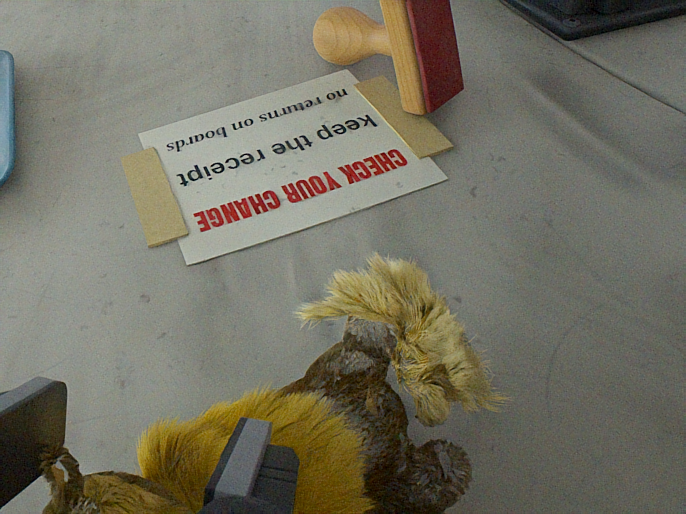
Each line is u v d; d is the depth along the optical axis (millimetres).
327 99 268
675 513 121
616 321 151
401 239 199
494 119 223
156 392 190
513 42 253
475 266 180
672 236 164
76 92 343
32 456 120
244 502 73
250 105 283
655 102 202
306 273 204
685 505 122
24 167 305
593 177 187
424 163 220
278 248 217
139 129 299
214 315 205
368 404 146
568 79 225
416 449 126
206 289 215
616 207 176
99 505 107
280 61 303
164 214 247
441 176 212
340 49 266
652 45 224
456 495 114
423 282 137
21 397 120
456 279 179
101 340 213
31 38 413
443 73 224
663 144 188
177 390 188
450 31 220
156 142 285
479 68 249
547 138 207
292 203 230
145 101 315
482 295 172
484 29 268
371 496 122
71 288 236
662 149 187
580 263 167
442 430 147
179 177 262
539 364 150
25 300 239
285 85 287
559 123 210
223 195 246
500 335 160
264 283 208
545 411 141
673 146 186
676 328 146
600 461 130
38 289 241
